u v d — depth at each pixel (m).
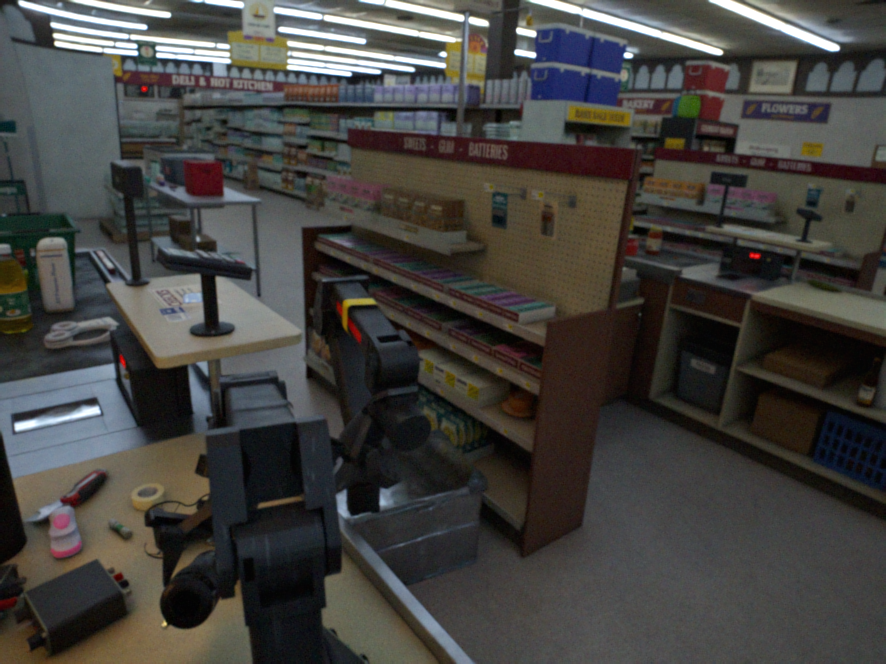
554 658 1.783
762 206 4.367
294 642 0.408
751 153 13.639
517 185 2.335
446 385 2.484
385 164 3.075
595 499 2.592
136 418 1.287
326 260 3.444
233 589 0.390
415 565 2.024
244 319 1.319
